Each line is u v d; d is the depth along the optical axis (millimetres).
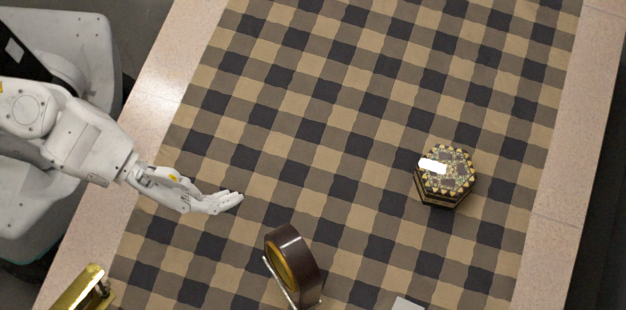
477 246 1718
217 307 1655
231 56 1852
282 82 1834
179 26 1875
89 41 2232
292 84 1832
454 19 1906
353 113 1813
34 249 2132
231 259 1690
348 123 1805
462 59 1870
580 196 1766
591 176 1783
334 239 1713
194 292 1664
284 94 1823
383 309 1664
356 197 1746
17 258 2130
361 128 1802
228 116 1801
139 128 1785
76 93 2144
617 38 1908
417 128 1806
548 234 1734
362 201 1744
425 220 1734
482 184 1767
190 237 1703
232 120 1798
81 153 1493
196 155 1767
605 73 1874
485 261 1707
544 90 1851
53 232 2156
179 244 1697
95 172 1500
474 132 1808
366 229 1723
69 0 2727
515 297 1684
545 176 1779
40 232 2109
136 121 1790
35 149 2064
